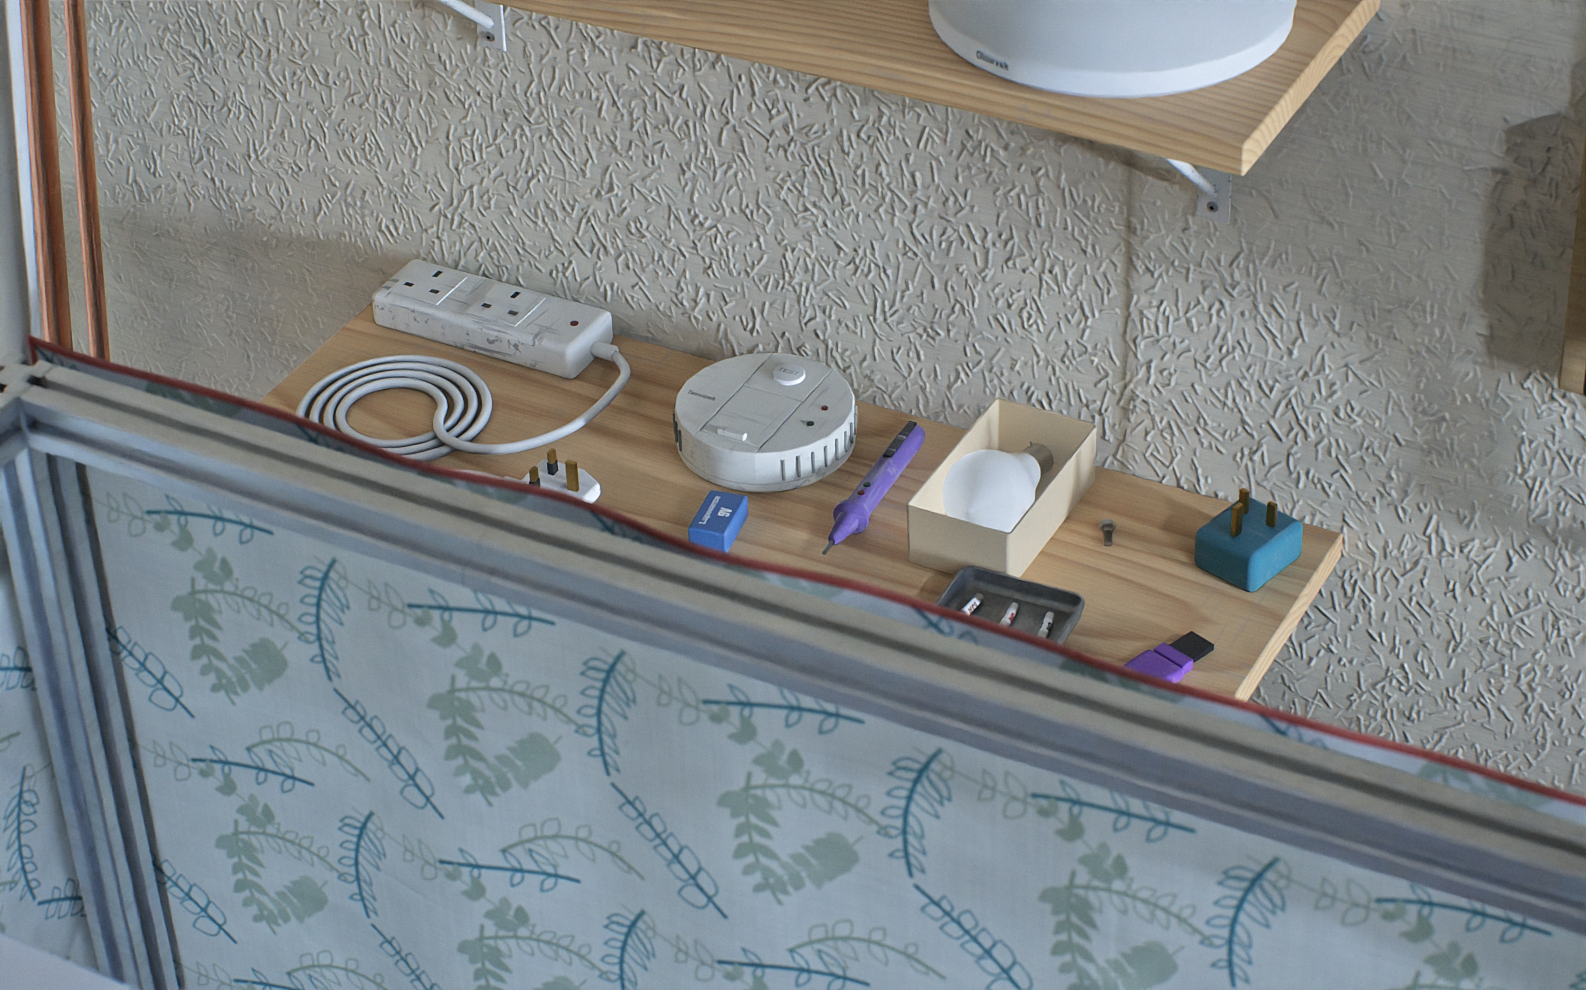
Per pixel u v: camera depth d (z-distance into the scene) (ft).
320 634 5.236
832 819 4.890
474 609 5.000
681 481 7.477
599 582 4.647
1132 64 6.042
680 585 4.660
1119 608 7.063
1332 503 7.234
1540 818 4.178
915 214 7.357
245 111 8.176
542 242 7.935
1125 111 6.065
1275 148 6.816
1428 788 4.233
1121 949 4.732
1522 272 6.688
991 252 7.314
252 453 4.947
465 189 7.962
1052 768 4.423
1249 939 4.613
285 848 5.593
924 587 7.140
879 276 7.501
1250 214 6.934
